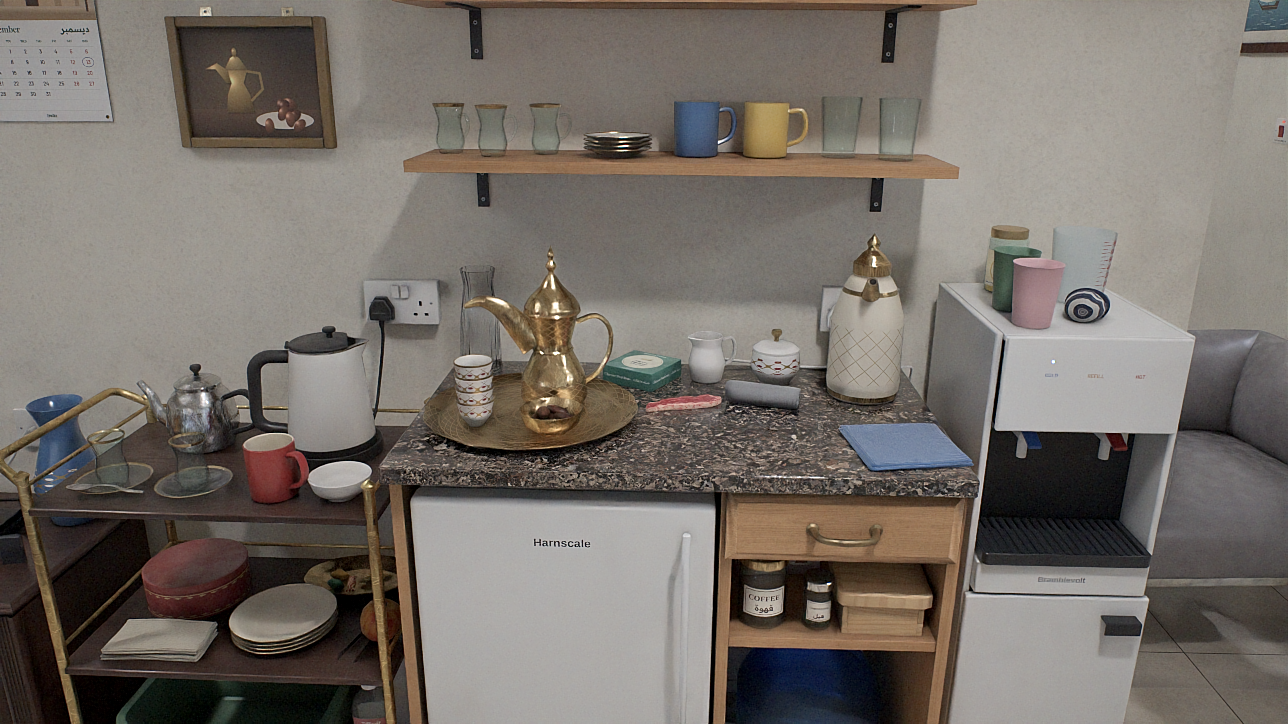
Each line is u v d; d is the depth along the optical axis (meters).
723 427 1.539
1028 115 1.706
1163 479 1.514
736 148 1.745
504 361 1.863
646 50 1.696
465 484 1.383
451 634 1.484
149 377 1.935
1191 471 2.297
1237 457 2.358
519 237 1.813
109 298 1.884
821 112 1.718
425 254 1.831
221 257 1.848
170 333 1.902
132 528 1.971
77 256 1.858
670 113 1.729
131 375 1.935
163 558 1.806
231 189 1.804
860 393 1.629
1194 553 2.143
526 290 1.846
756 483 1.365
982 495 1.650
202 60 1.718
